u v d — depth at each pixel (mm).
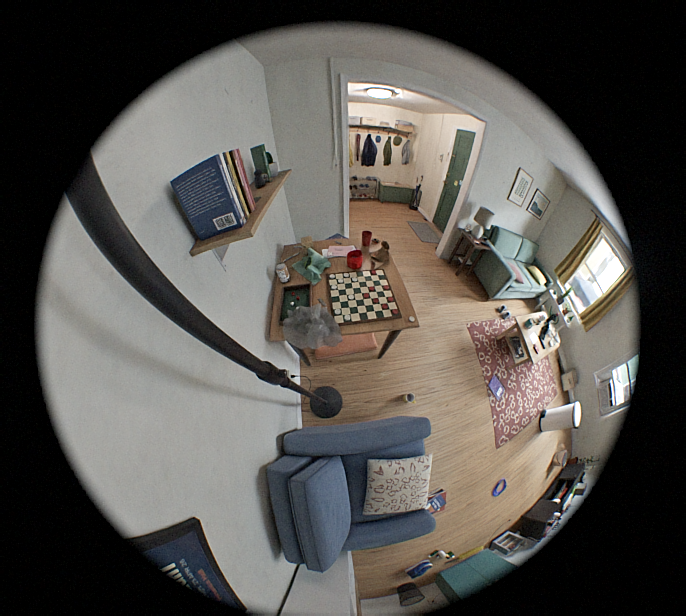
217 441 324
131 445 82
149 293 69
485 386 1254
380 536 390
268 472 456
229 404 436
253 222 327
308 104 538
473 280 1956
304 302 903
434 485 864
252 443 498
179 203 229
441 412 1201
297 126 716
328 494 420
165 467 130
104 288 85
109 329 99
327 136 834
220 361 438
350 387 1371
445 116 931
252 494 357
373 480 625
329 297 906
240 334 584
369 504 552
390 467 650
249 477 392
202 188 206
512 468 705
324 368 1459
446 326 1613
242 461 397
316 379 1412
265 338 829
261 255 825
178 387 252
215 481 242
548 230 1084
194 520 96
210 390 364
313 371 1448
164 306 84
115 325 112
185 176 164
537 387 1092
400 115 1437
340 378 1412
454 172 1580
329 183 1254
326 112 624
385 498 545
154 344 205
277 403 851
